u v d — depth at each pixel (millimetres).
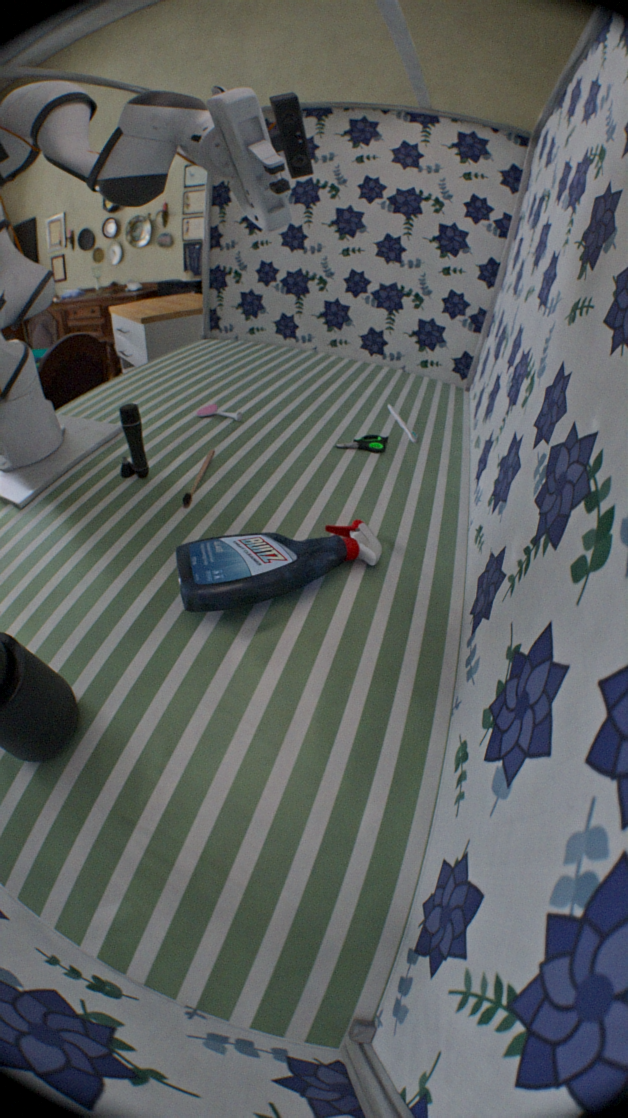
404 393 1039
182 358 1089
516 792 191
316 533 560
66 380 1212
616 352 202
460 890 188
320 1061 107
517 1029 60
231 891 235
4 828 211
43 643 364
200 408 818
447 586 519
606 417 213
